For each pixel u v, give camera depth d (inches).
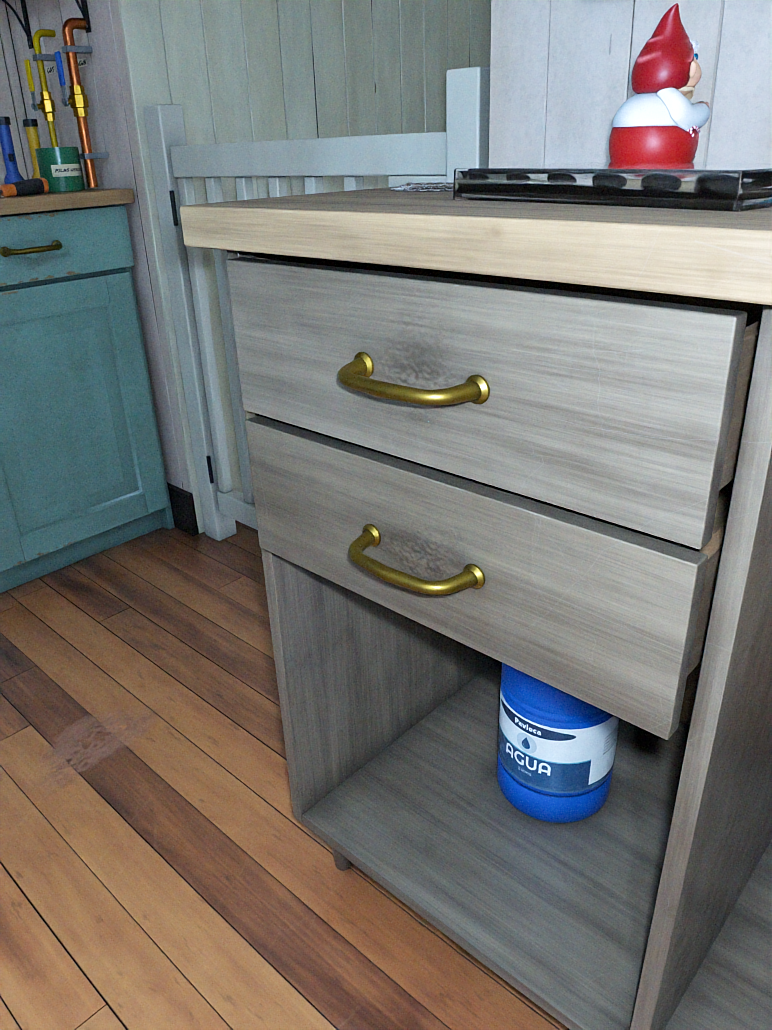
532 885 34.66
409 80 82.64
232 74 66.94
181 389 72.02
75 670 57.94
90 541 74.02
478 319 20.02
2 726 52.33
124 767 48.55
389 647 40.63
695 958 29.12
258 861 41.81
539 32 37.07
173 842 43.10
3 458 63.94
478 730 44.12
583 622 21.08
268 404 27.54
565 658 21.98
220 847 42.72
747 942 31.66
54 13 64.66
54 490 67.89
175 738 50.90
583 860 35.78
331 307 23.62
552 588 21.43
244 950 37.02
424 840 37.17
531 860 35.90
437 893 34.45
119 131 63.97
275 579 32.88
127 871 41.36
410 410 22.83
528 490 20.83
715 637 19.34
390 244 20.38
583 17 35.39
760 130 32.08
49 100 66.47
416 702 44.17
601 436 18.71
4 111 72.19
